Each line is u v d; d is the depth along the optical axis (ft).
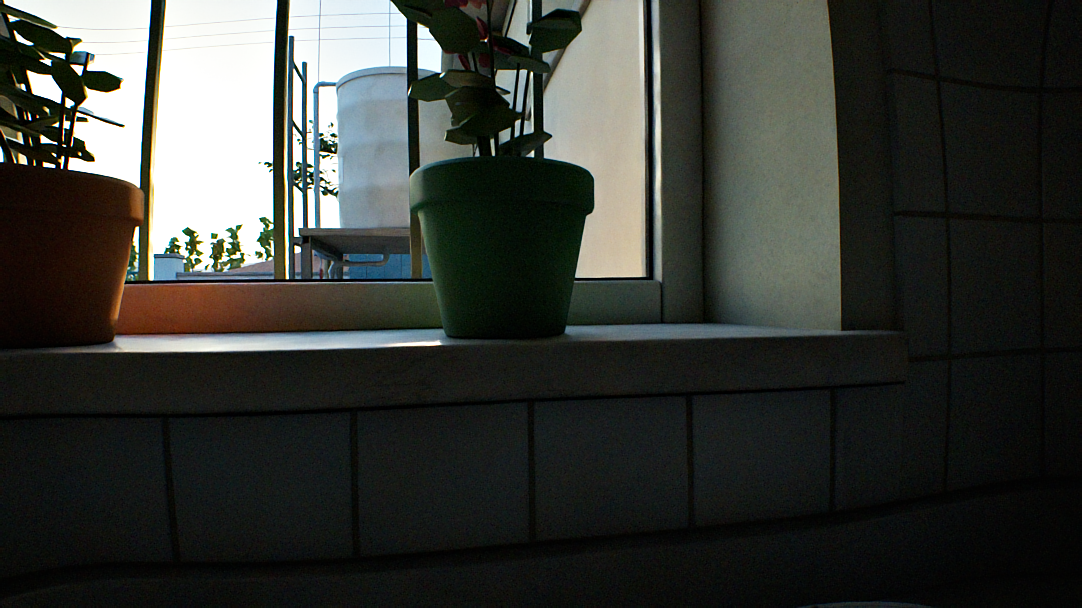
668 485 1.146
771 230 1.496
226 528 0.994
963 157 1.283
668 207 1.833
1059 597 1.192
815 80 1.306
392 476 1.046
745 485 1.176
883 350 1.152
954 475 1.278
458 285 1.132
